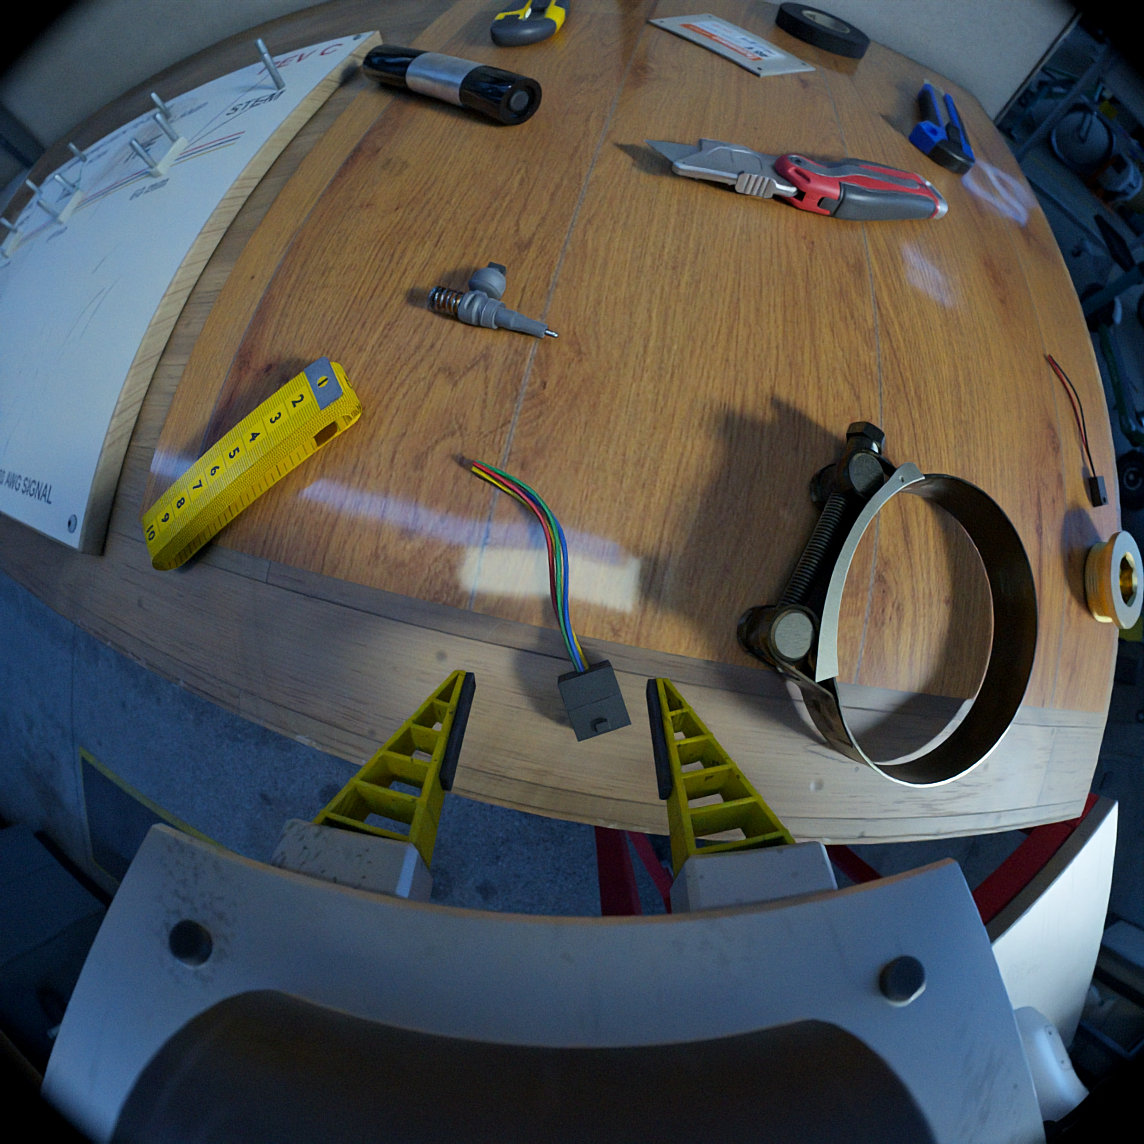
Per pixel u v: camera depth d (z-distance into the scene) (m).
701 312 0.154
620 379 0.151
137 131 0.174
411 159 0.165
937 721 0.140
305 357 0.154
